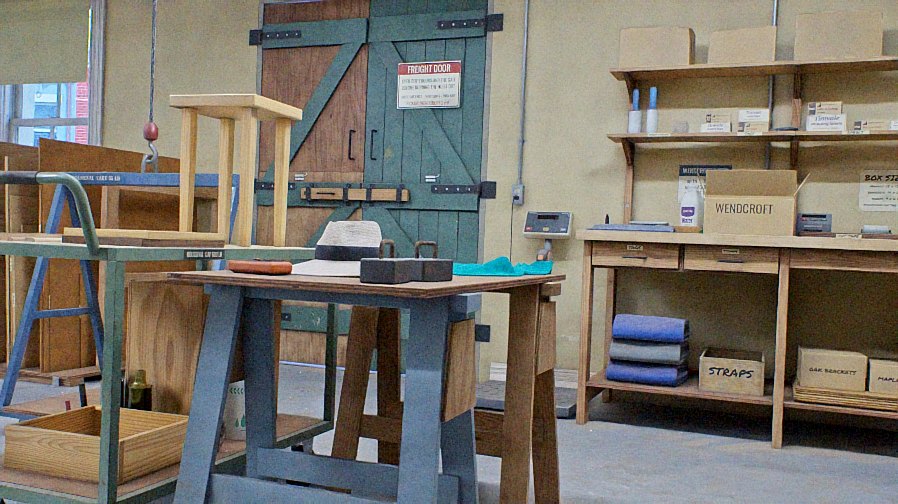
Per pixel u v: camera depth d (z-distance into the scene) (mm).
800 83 4134
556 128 4659
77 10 5904
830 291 4145
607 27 4553
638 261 3767
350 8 5150
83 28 5883
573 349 4626
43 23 6020
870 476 3185
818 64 3910
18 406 3310
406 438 1712
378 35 5051
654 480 2998
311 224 5256
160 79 5685
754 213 3600
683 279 4406
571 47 4627
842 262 3460
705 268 3659
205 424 1883
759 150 4266
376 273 1684
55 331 4398
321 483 2045
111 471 1847
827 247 3423
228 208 2803
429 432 1698
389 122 5049
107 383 1840
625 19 4517
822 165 4158
